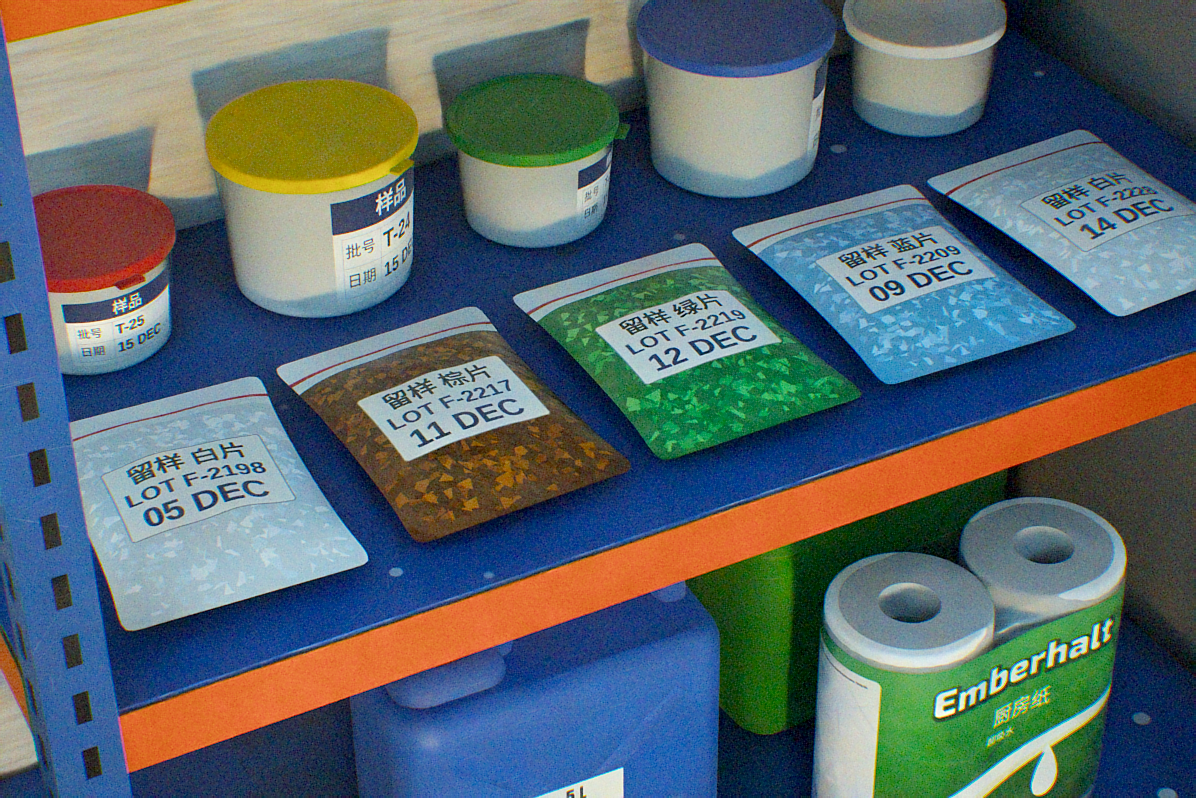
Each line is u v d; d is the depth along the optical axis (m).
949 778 1.649
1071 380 1.485
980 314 1.506
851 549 1.774
